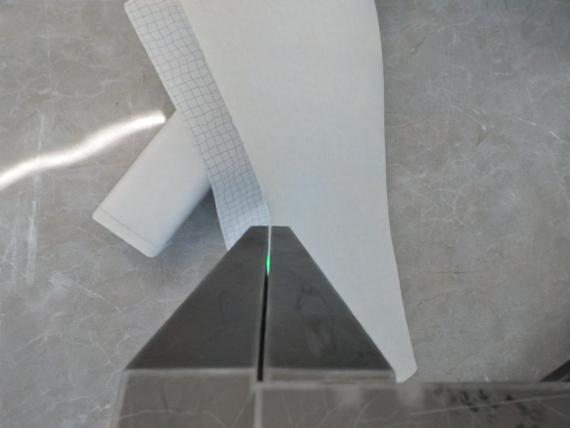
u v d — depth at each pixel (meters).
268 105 0.182
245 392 0.061
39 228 0.290
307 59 0.215
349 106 0.237
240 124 0.159
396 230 0.344
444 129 0.361
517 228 0.367
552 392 0.058
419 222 0.349
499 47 0.379
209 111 0.255
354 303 0.249
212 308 0.084
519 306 0.362
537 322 0.364
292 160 0.188
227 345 0.069
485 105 0.371
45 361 0.284
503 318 0.357
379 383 0.058
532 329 0.362
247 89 0.174
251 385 0.061
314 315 0.081
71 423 0.284
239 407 0.059
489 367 0.351
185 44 0.257
